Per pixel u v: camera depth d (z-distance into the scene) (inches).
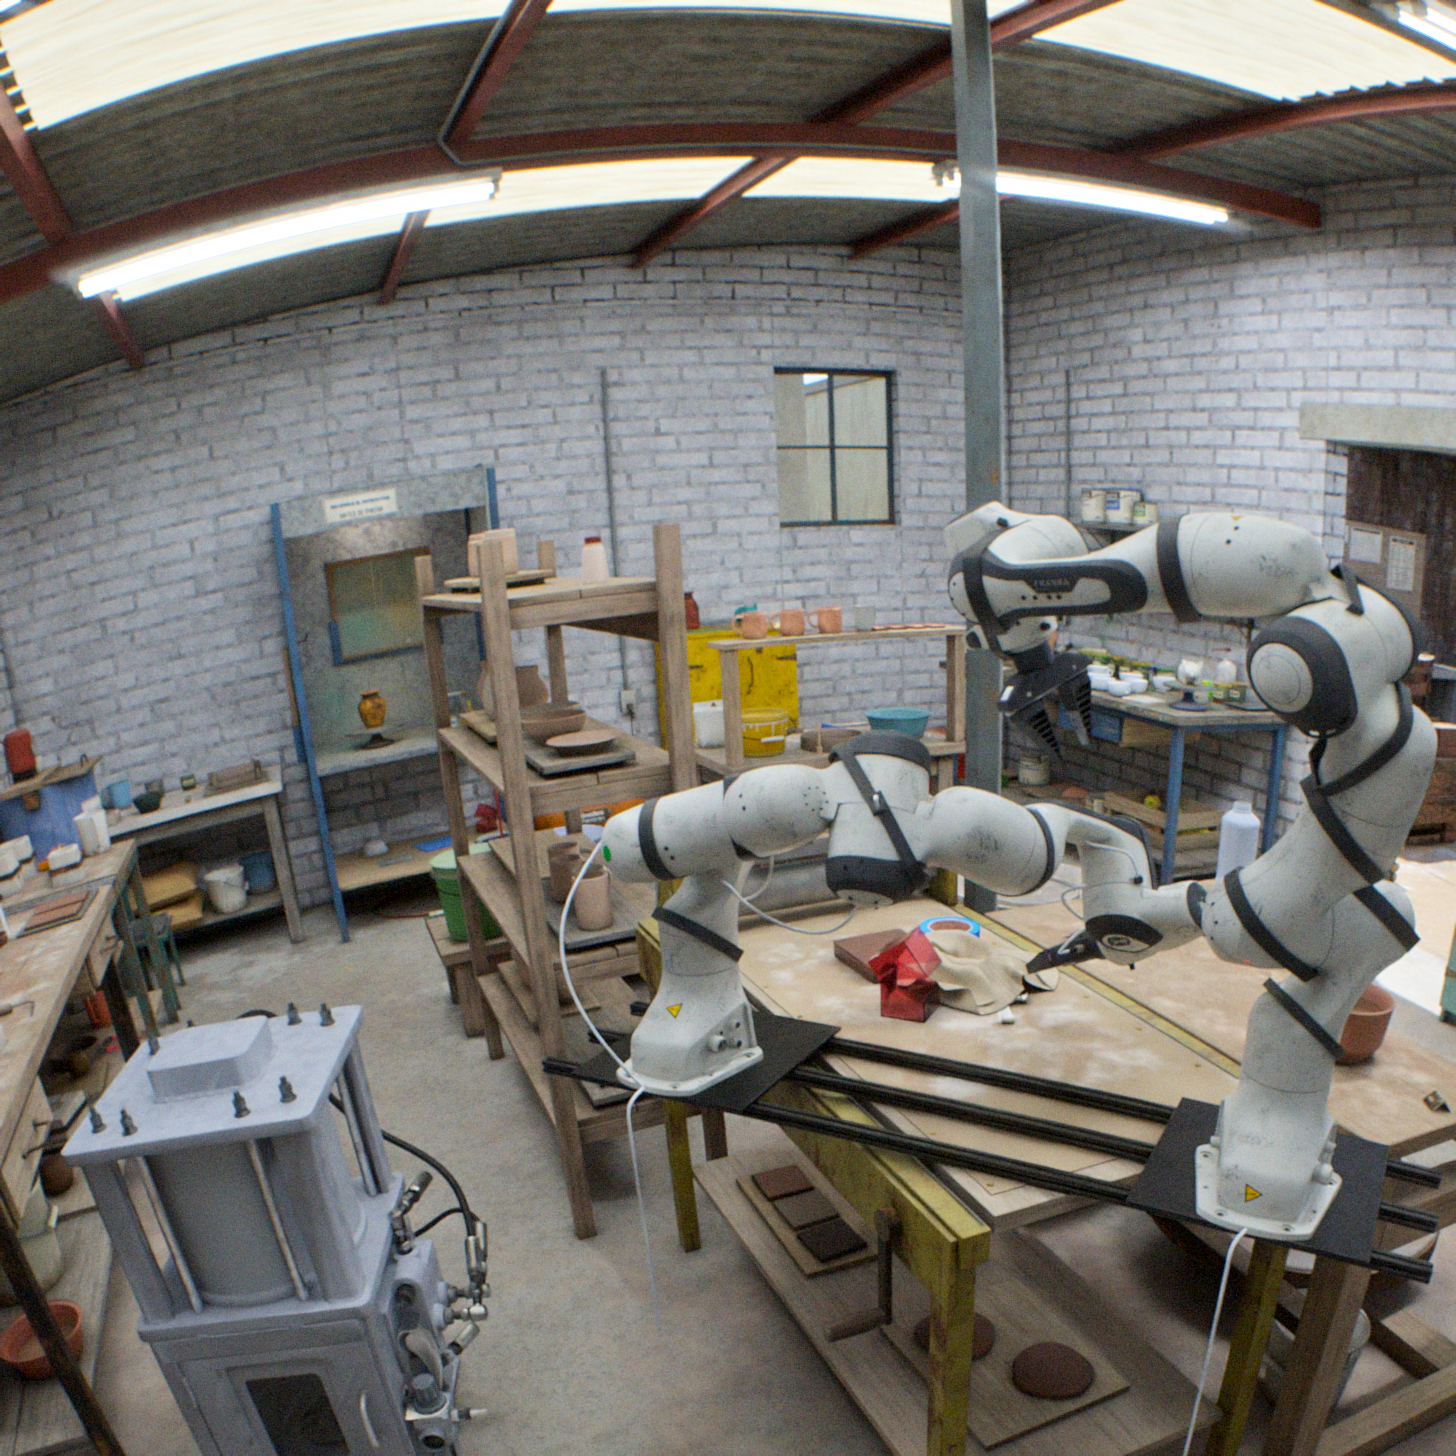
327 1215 67.53
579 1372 94.40
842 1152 63.20
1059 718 193.01
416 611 183.71
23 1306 67.59
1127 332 167.69
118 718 170.03
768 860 84.73
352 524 149.21
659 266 163.33
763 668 203.78
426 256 134.81
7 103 33.57
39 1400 77.62
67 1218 99.26
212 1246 68.30
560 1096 101.12
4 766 151.85
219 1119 63.17
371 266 132.02
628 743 100.17
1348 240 117.95
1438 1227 69.34
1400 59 60.34
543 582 98.91
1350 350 129.91
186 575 161.94
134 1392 92.50
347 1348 72.58
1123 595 40.02
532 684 103.16
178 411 143.76
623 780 90.12
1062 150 103.46
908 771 49.84
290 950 186.50
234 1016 163.13
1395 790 38.01
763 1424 88.98
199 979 178.87
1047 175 104.86
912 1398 78.36
